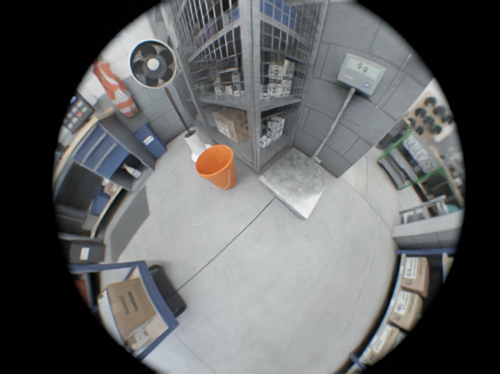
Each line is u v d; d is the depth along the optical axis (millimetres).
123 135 394
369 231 507
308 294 366
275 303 355
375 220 542
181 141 1095
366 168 852
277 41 175
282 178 666
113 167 358
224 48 225
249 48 116
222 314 304
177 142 1097
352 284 338
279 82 390
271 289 404
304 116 622
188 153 943
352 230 536
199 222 597
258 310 333
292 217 617
